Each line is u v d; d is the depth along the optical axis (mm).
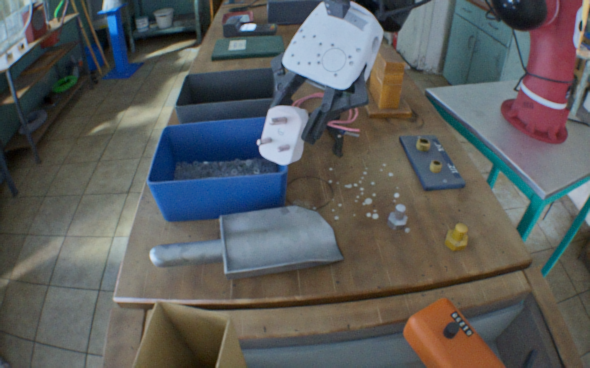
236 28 1147
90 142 2243
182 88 678
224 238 451
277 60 454
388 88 739
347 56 401
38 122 2084
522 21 557
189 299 415
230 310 410
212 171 600
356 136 705
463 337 338
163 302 254
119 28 2924
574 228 929
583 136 791
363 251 490
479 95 908
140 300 406
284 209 483
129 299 404
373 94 802
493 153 728
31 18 1779
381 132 723
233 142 603
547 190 608
